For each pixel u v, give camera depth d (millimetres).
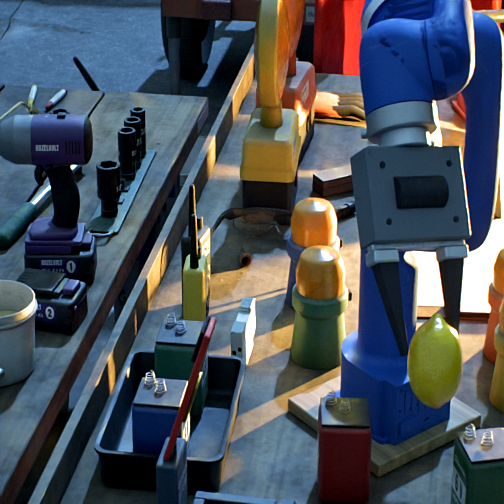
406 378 1865
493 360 2099
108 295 2454
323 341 2070
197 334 1940
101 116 3168
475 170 1785
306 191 2646
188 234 2181
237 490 1820
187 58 5891
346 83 3165
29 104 3146
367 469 1772
